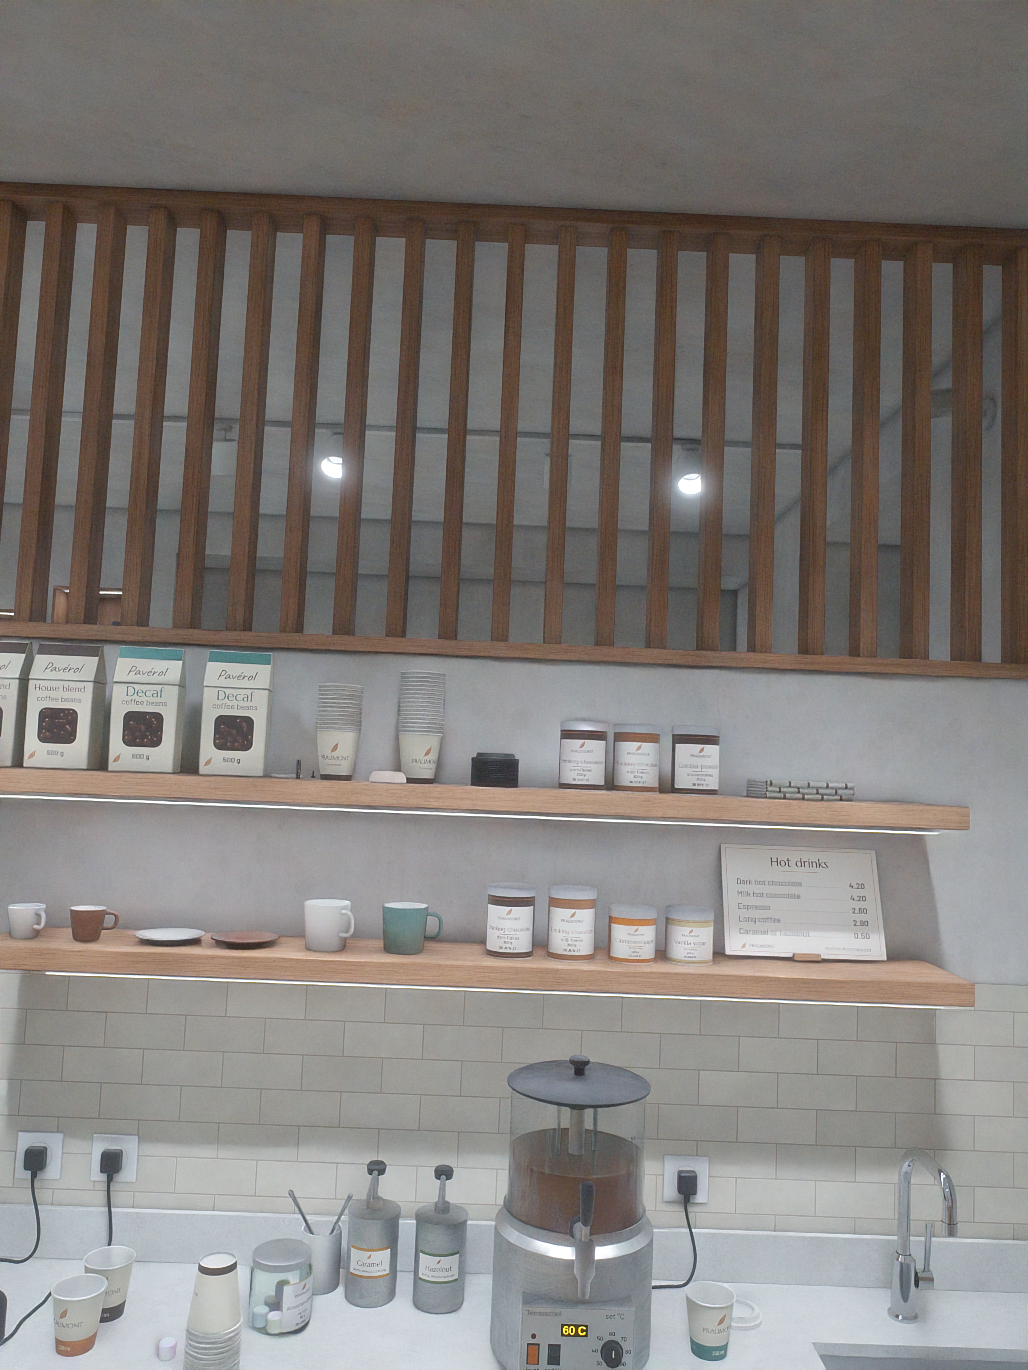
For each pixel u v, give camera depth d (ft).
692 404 10.637
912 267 7.127
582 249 7.571
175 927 6.556
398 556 6.853
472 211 7.003
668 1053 6.521
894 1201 6.466
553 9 5.195
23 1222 6.347
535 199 6.932
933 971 6.217
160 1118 6.445
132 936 6.294
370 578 17.324
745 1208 6.450
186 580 6.820
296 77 5.792
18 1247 6.335
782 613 14.690
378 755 6.663
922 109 5.847
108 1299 5.647
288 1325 5.571
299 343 6.962
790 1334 5.815
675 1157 6.456
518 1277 5.243
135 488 6.866
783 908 6.486
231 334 9.350
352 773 6.291
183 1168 6.423
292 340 9.428
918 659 6.731
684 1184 6.365
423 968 5.850
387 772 6.046
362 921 6.576
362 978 5.840
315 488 14.522
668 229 7.055
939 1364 5.745
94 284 6.976
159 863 6.587
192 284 8.389
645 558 16.217
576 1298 5.125
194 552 6.837
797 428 11.233
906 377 7.153
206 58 5.665
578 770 6.144
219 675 6.267
